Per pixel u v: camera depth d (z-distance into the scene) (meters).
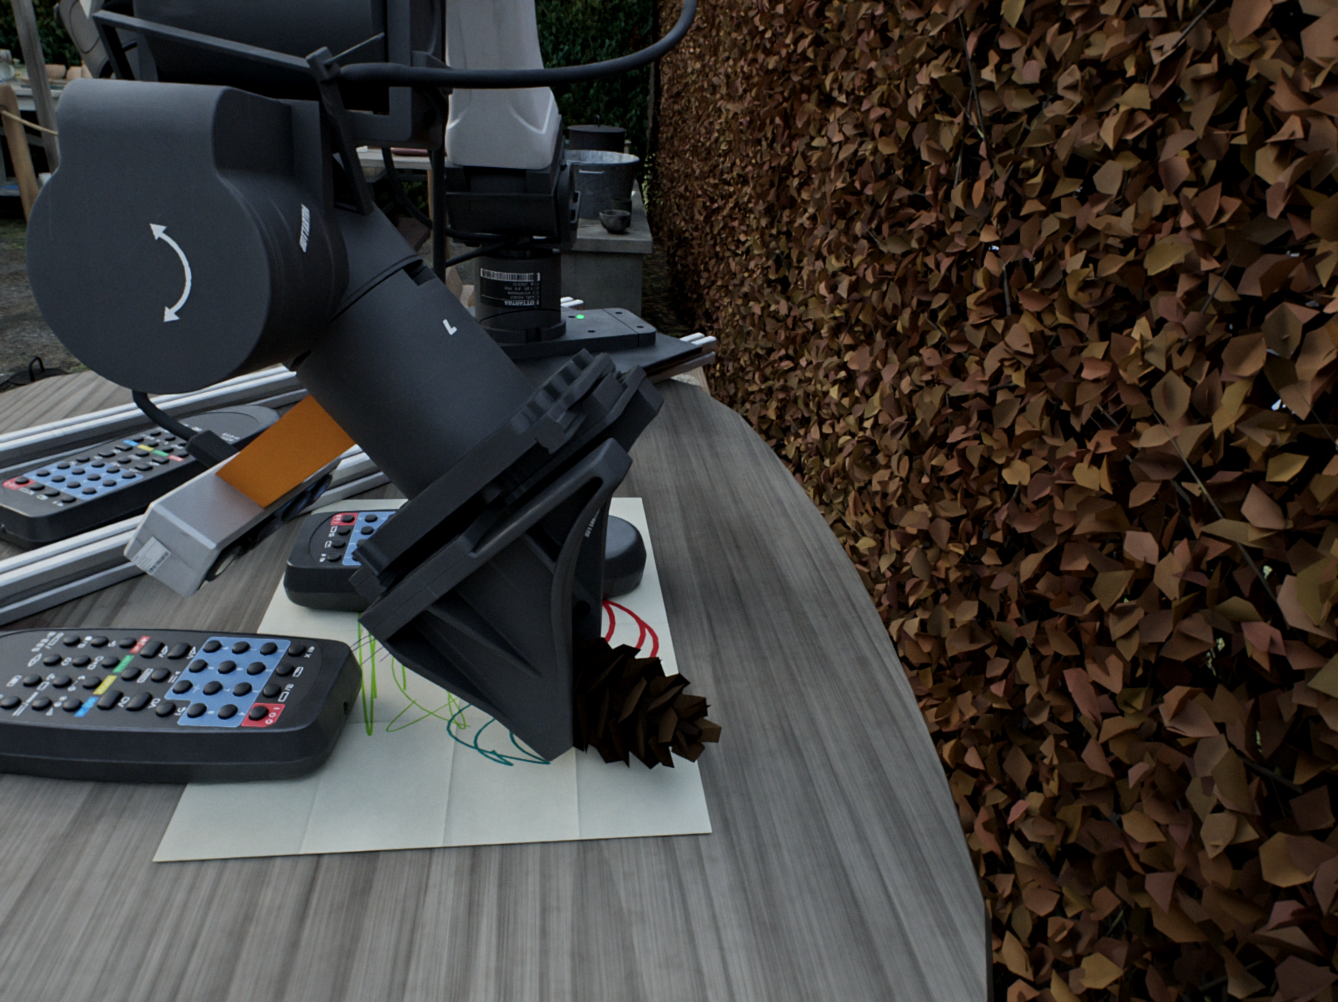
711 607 0.447
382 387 0.290
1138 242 0.886
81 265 0.219
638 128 6.087
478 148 0.582
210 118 0.210
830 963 0.280
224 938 0.277
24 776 0.329
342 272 0.264
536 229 0.629
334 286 0.259
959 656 1.140
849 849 0.319
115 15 0.263
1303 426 0.591
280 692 0.339
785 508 0.544
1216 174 0.915
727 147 2.946
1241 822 0.585
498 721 0.330
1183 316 0.715
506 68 0.541
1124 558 0.729
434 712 0.368
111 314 0.222
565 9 5.813
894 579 1.209
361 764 0.341
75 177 0.214
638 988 0.269
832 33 1.595
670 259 4.540
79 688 0.335
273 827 0.313
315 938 0.278
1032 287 0.964
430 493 0.291
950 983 0.276
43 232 0.217
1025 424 0.943
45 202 0.215
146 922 0.280
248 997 0.261
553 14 5.771
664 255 5.690
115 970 0.266
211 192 0.214
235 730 0.319
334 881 0.297
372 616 0.299
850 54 1.511
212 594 0.435
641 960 0.277
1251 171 0.675
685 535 0.509
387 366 0.289
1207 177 0.759
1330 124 0.604
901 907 0.299
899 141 1.462
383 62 0.273
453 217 0.640
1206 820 0.597
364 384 0.290
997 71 1.362
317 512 0.508
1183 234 0.733
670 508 0.536
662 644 0.417
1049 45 0.936
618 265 3.600
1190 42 0.744
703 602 0.451
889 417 1.405
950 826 0.331
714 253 3.373
